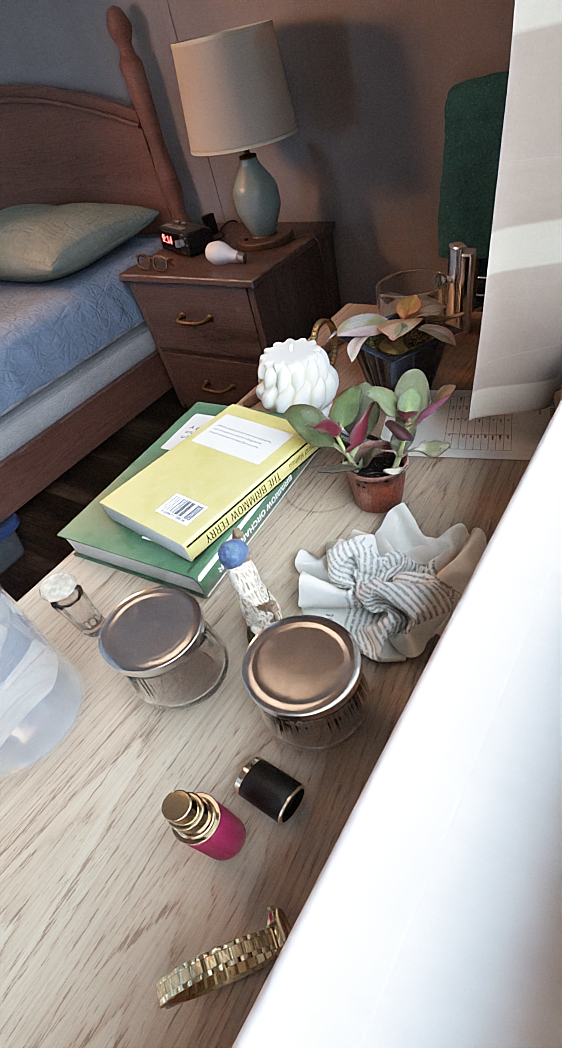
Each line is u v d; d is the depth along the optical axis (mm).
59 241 1398
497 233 321
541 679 200
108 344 1574
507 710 194
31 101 1550
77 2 1344
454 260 636
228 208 1569
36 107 1568
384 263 1455
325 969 151
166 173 1505
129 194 1635
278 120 1129
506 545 247
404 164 1248
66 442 1507
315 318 1505
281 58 1212
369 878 165
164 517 441
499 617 221
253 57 1045
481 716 194
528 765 180
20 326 1333
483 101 1025
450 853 166
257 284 1229
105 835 325
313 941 156
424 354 545
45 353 1395
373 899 161
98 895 303
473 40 1027
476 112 1041
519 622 218
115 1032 260
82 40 1411
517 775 178
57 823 335
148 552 448
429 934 153
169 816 246
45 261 1363
